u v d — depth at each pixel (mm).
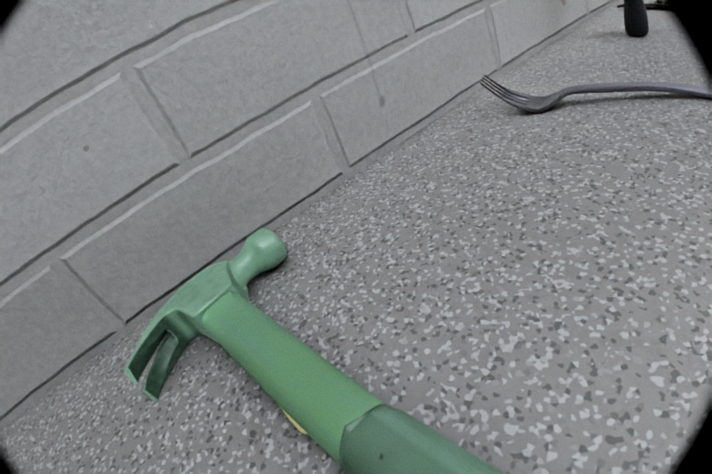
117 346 238
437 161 267
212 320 180
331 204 279
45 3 164
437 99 336
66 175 201
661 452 83
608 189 173
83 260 221
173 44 210
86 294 228
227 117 242
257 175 267
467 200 214
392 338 156
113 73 197
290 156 276
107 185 216
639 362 106
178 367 195
